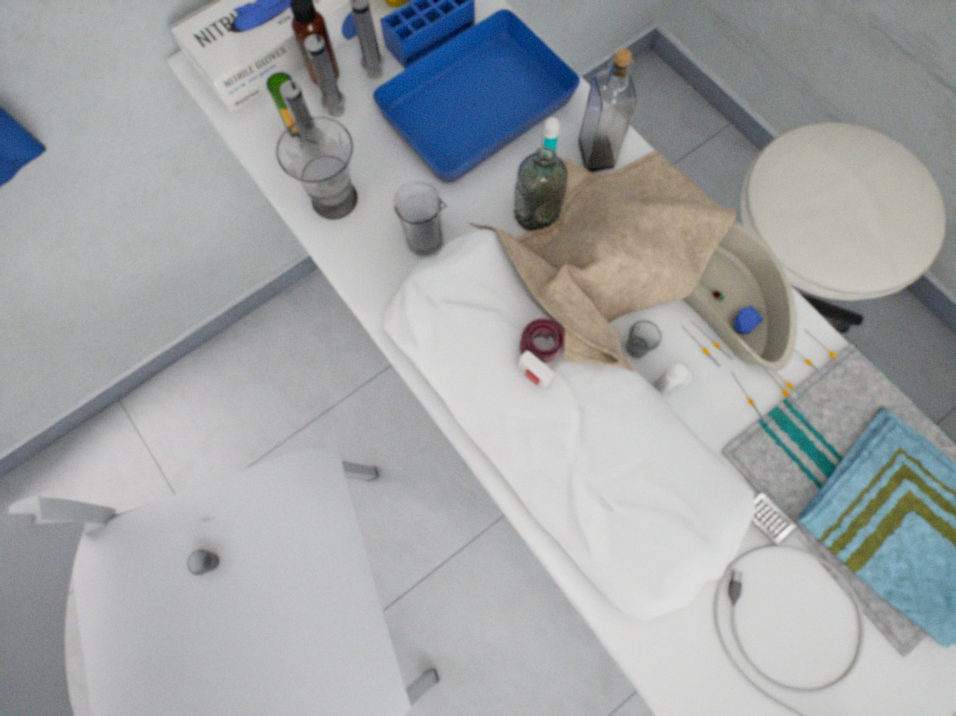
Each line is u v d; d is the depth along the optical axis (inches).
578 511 25.74
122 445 60.44
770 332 30.71
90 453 60.27
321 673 38.14
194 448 60.22
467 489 58.53
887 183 44.32
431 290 28.72
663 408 27.25
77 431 60.95
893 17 49.51
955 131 50.82
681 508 25.52
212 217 50.40
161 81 38.27
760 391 30.30
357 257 32.91
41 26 31.75
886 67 52.33
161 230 48.01
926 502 27.80
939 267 59.56
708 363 30.78
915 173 44.63
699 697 26.37
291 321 63.99
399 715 38.11
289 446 60.09
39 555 35.27
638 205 30.84
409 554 56.88
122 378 59.55
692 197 32.92
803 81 59.67
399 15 35.26
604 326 28.65
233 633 39.08
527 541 28.50
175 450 60.19
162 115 40.18
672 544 25.06
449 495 58.40
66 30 32.63
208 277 56.11
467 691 53.40
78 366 54.49
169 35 36.31
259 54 34.03
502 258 29.28
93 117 37.34
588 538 25.54
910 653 26.72
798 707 26.18
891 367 61.29
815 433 29.47
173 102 39.94
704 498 25.65
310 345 63.17
